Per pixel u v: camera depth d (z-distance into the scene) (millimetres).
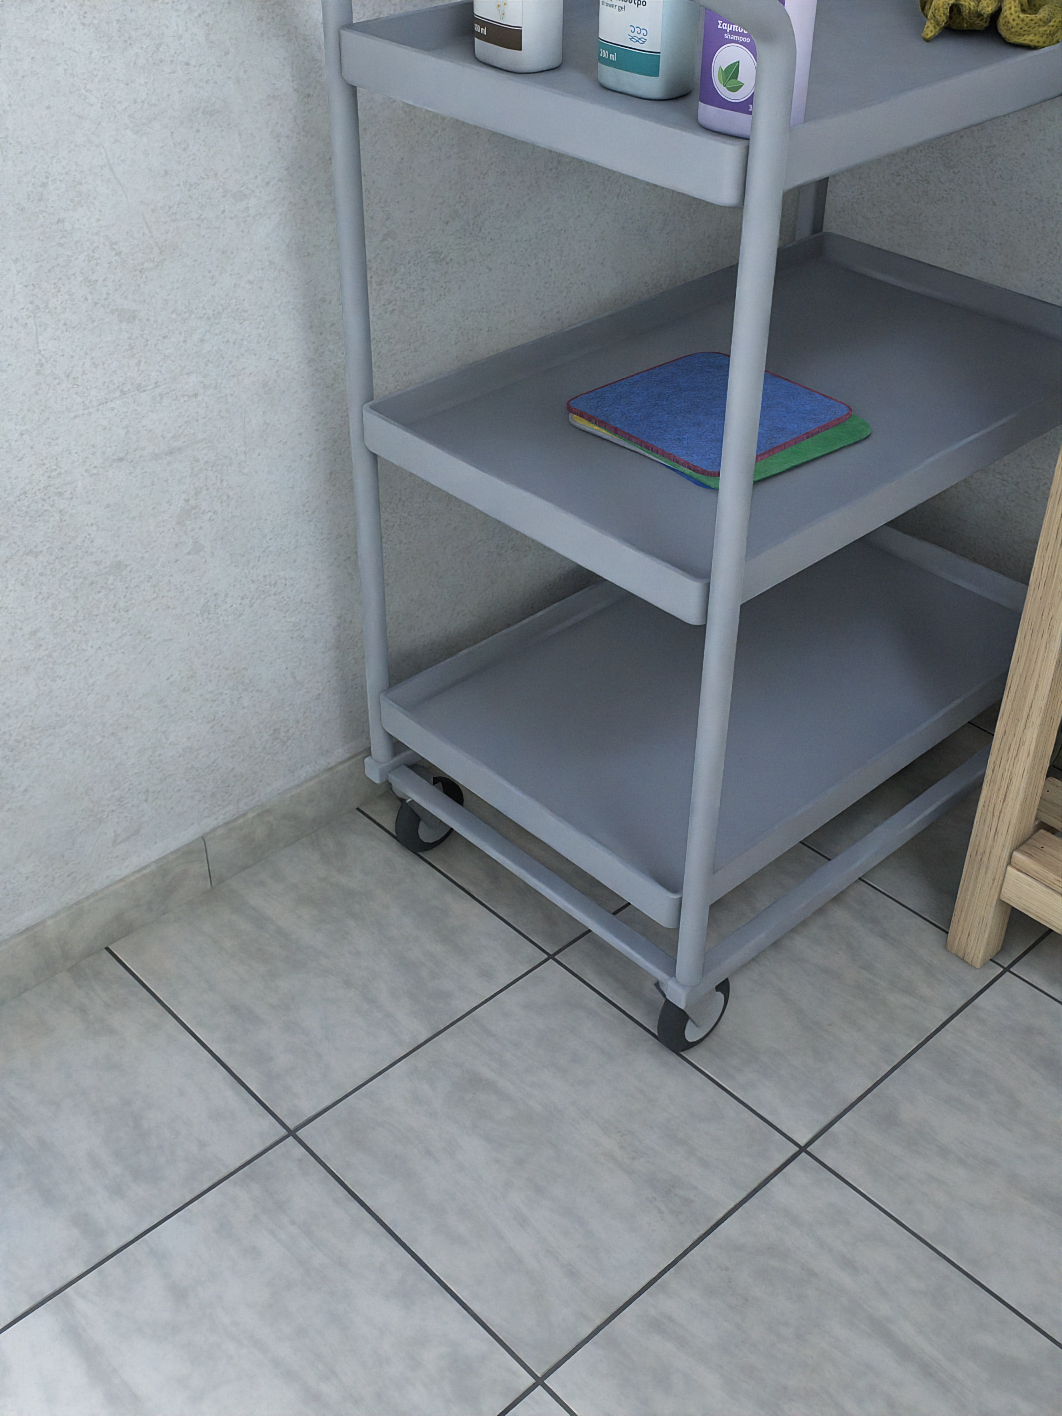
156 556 1456
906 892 1696
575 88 1186
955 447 1343
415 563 1704
